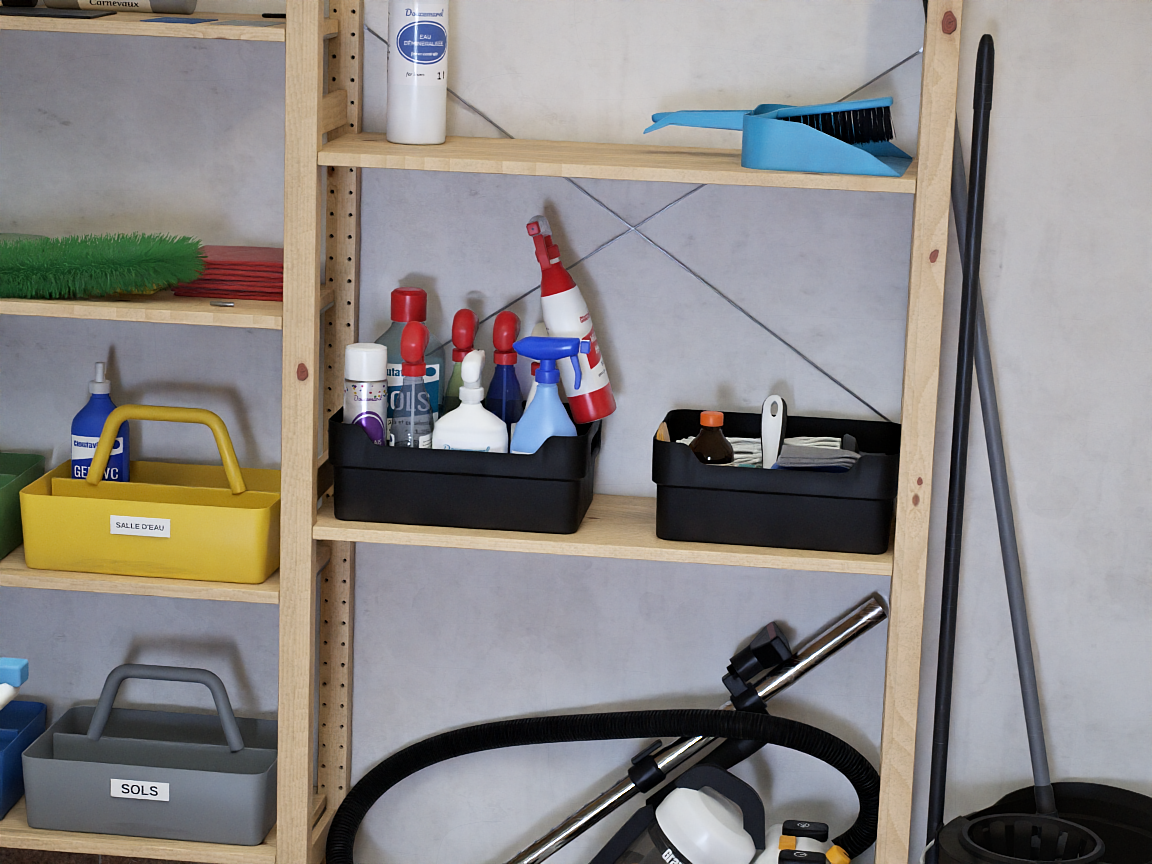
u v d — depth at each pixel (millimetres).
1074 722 3885
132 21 3533
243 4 3821
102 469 3809
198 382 3943
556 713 3979
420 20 3623
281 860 3744
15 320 3958
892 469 3560
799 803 3961
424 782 4027
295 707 3696
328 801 4004
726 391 3848
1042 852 3718
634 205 3810
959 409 3641
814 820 3963
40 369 3969
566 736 3915
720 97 3764
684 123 3610
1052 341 3776
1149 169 3712
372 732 4021
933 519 3849
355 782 4041
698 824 3706
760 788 3964
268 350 3920
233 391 3939
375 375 3642
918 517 3534
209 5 3827
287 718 3700
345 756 3986
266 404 3937
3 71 3884
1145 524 3813
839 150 3479
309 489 3629
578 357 3682
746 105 3762
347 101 3785
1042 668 3874
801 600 3898
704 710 3831
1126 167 3715
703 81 3762
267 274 3688
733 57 3751
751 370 3838
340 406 3877
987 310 3779
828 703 3924
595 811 3873
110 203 3904
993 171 3738
